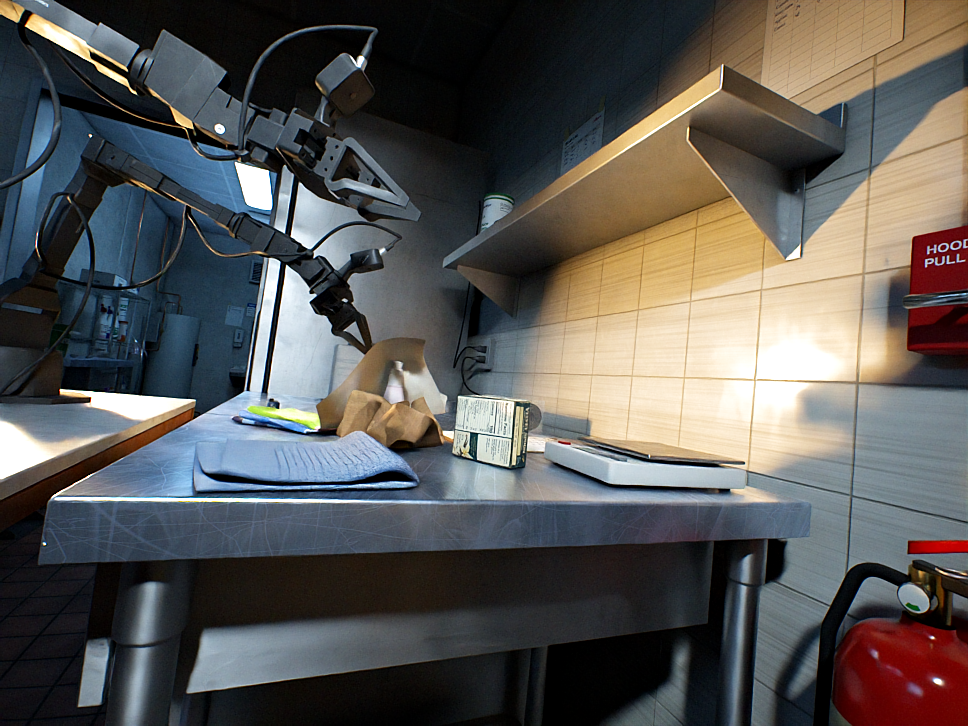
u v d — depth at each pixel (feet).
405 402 2.403
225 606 1.336
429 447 2.337
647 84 3.694
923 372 1.839
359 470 1.352
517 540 1.403
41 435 1.565
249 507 1.115
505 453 1.965
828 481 2.105
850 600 1.675
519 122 6.053
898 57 2.062
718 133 2.184
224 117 1.573
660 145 2.343
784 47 2.596
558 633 1.783
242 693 2.735
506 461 1.955
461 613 1.626
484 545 1.360
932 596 1.423
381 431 1.973
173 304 19.859
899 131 2.024
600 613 1.863
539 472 1.964
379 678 3.056
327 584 1.449
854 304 2.101
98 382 9.913
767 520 1.854
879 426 1.952
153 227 18.091
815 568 2.108
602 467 1.836
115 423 1.977
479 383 6.134
